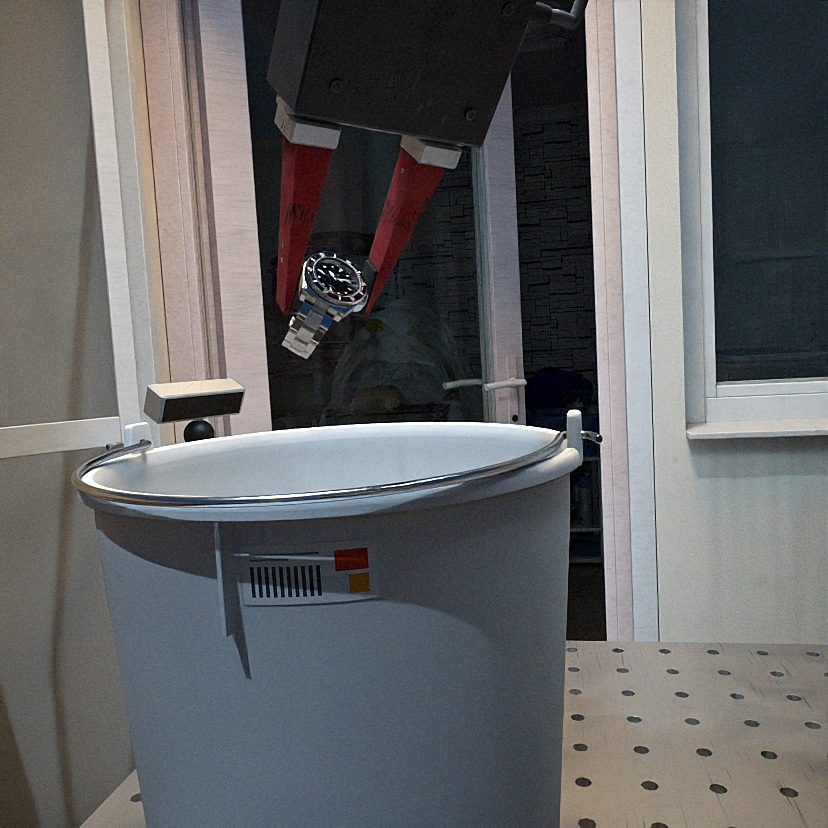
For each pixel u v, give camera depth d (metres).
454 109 0.374
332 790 0.347
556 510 0.403
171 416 0.647
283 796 0.349
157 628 0.361
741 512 1.183
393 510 0.326
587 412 3.885
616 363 1.320
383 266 0.438
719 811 0.529
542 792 0.413
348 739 0.344
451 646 0.352
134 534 0.360
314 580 0.331
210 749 0.357
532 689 0.393
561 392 4.852
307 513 0.321
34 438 1.195
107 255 1.253
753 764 0.584
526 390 4.965
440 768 0.358
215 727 0.353
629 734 0.638
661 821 0.521
